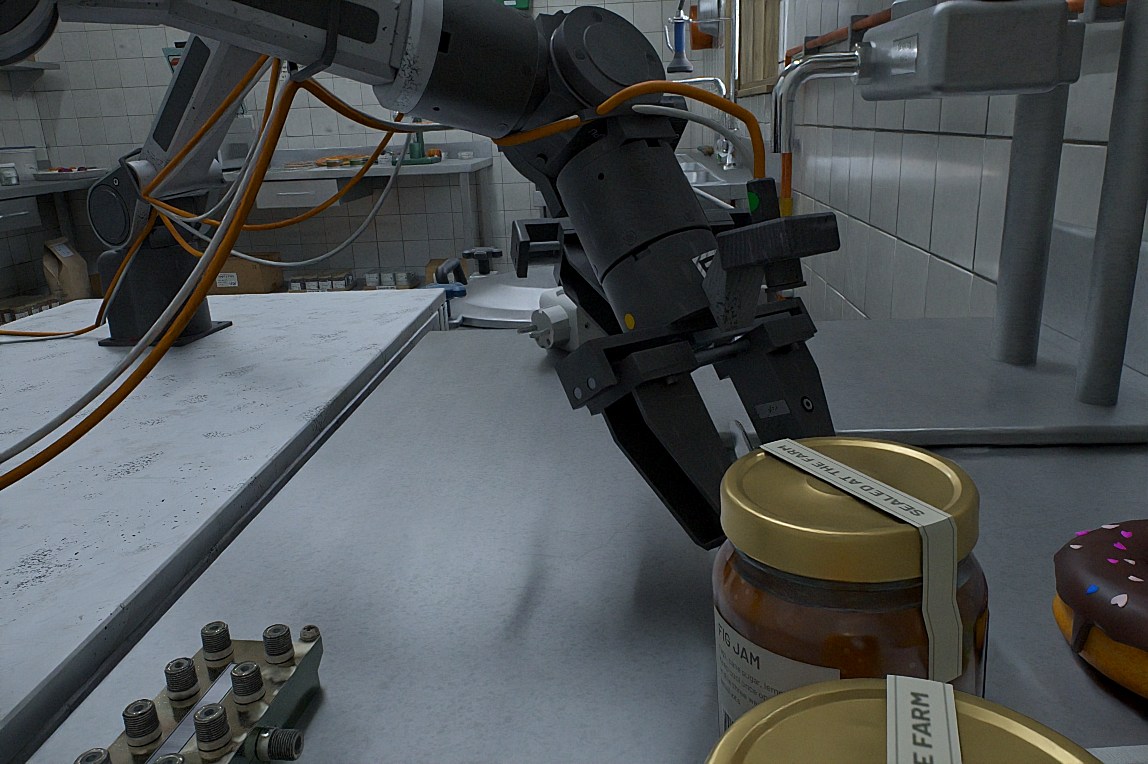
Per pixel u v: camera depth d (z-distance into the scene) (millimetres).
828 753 142
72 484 499
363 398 716
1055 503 442
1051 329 771
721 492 243
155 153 764
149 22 343
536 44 381
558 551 415
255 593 389
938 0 493
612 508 458
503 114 388
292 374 703
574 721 298
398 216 5051
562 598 374
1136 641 284
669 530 431
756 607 228
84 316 968
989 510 437
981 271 981
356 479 510
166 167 719
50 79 4948
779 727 148
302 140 4958
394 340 808
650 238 381
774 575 239
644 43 418
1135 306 643
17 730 304
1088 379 543
